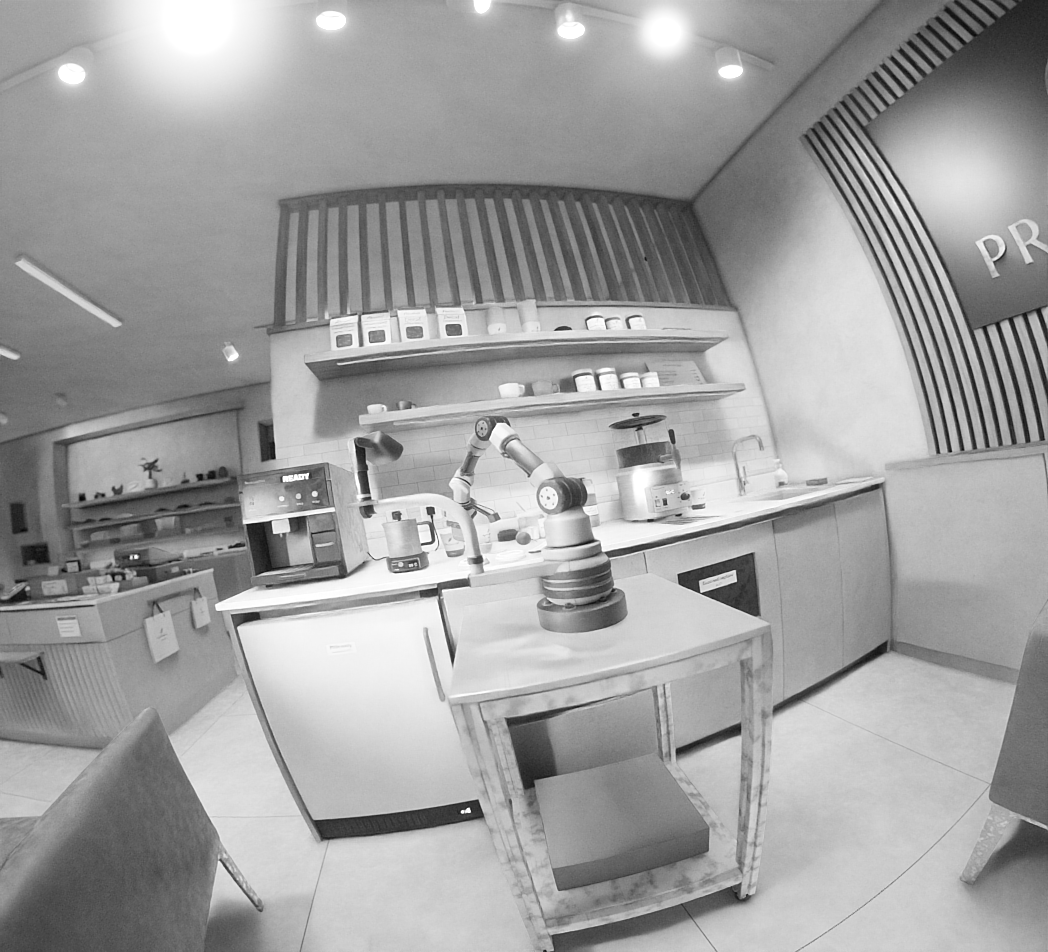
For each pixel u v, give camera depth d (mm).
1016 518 848
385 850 838
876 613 1350
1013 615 841
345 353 1402
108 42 454
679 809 688
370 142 1385
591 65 1094
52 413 3037
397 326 1668
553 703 516
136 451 3891
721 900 537
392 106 1202
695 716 1132
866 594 1339
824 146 1151
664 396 1690
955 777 596
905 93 699
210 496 4082
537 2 773
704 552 1178
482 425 901
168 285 1958
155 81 699
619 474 1522
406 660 976
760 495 1736
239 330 2833
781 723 1170
